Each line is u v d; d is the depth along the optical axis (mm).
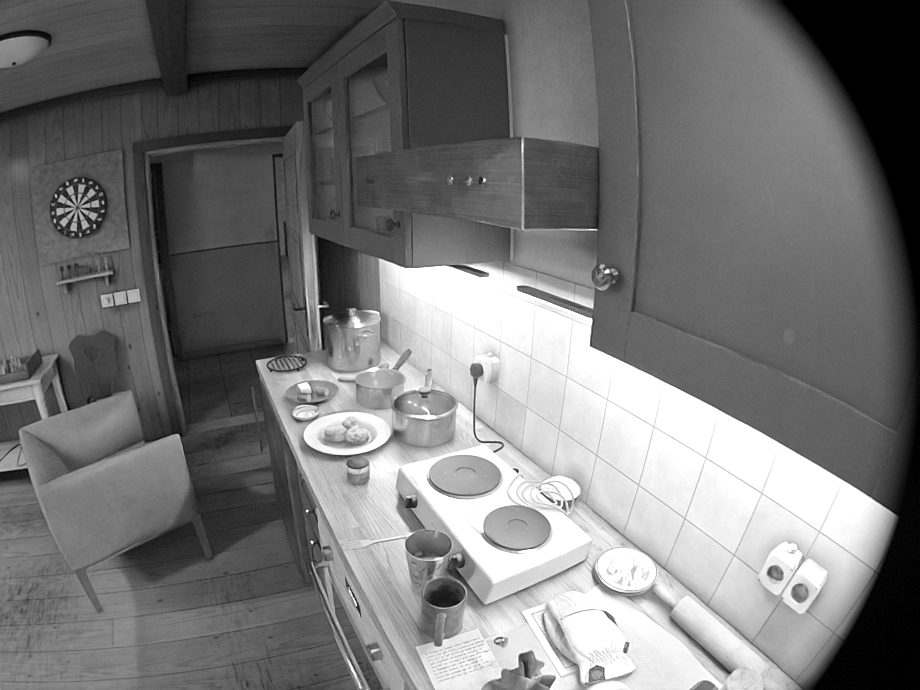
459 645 782
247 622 1838
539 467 1322
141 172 2689
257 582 2073
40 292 2688
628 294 557
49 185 2474
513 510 1027
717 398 443
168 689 1457
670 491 862
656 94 435
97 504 1705
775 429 368
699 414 778
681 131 421
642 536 946
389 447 1473
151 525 1912
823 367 310
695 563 789
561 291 1128
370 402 1704
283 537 2384
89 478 1668
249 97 2771
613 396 1010
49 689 1315
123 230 2771
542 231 1162
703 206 423
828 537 484
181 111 2650
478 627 820
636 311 557
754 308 386
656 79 426
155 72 2341
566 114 970
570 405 1162
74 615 1739
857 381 271
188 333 4838
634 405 949
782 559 542
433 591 845
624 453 993
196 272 4663
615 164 525
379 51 1094
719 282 426
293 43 2208
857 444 267
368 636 964
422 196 770
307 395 1765
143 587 1981
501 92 1121
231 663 1620
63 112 2348
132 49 1816
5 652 1421
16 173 2358
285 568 2168
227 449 3217
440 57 1036
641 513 948
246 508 2611
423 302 1883
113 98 2448
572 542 918
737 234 389
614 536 1013
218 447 3242
